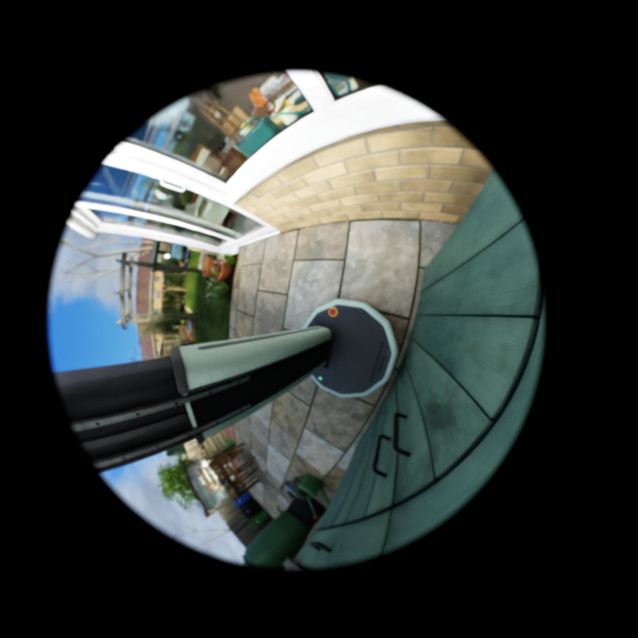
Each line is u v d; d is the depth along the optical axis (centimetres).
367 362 52.4
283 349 33.9
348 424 80.5
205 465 412.1
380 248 64.6
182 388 14.7
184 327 476.9
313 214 76.0
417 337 41.1
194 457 403.0
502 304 6.0
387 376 47.0
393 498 9.5
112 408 6.5
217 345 24.1
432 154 13.7
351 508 16.6
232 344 26.2
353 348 56.3
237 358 23.4
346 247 78.0
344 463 80.3
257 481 207.3
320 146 25.2
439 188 24.0
